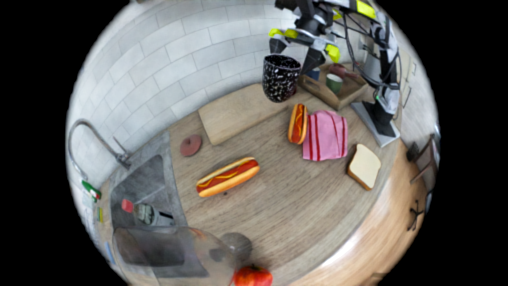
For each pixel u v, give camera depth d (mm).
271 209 233
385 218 591
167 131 423
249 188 267
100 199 239
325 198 224
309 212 214
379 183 199
